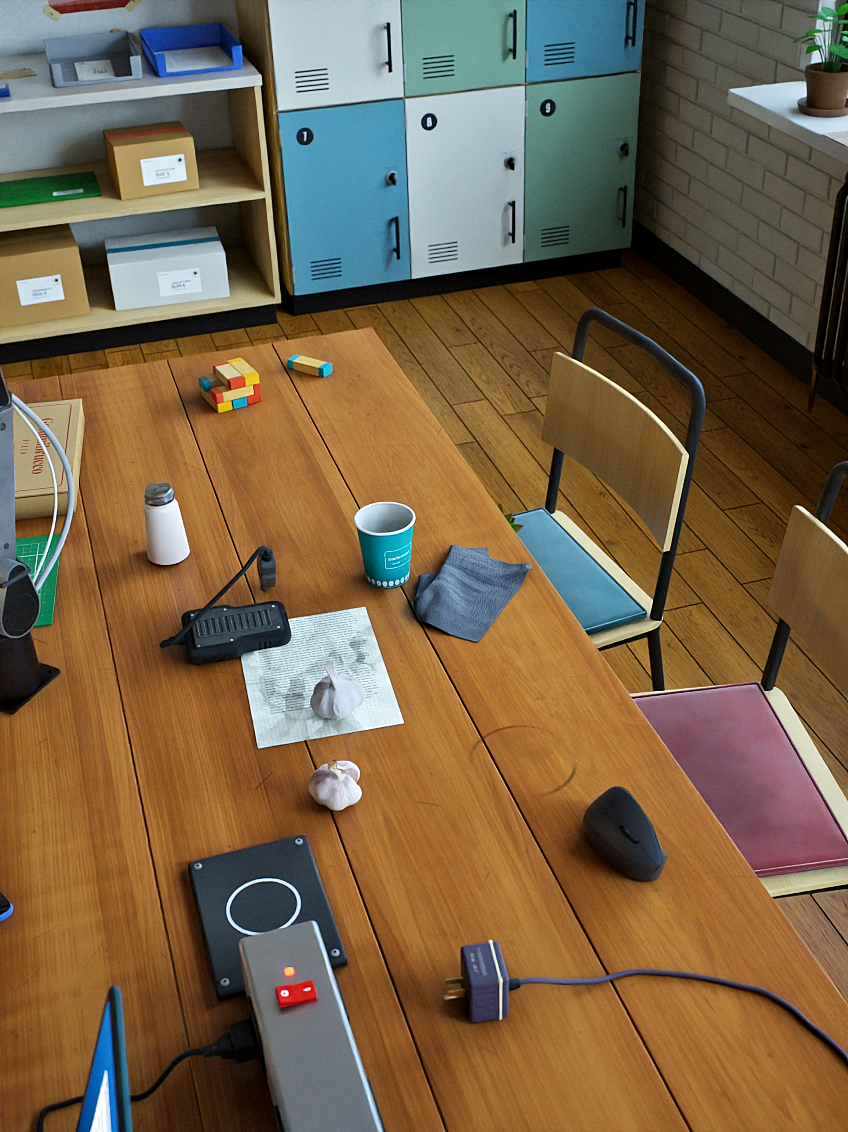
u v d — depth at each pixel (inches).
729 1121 43.30
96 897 52.09
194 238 168.93
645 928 50.02
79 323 162.34
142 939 50.28
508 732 59.49
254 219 170.92
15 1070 45.68
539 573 69.90
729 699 77.82
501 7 157.76
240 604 68.34
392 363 91.76
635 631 84.73
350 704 59.85
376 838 54.30
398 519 69.54
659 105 174.66
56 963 49.45
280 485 78.31
